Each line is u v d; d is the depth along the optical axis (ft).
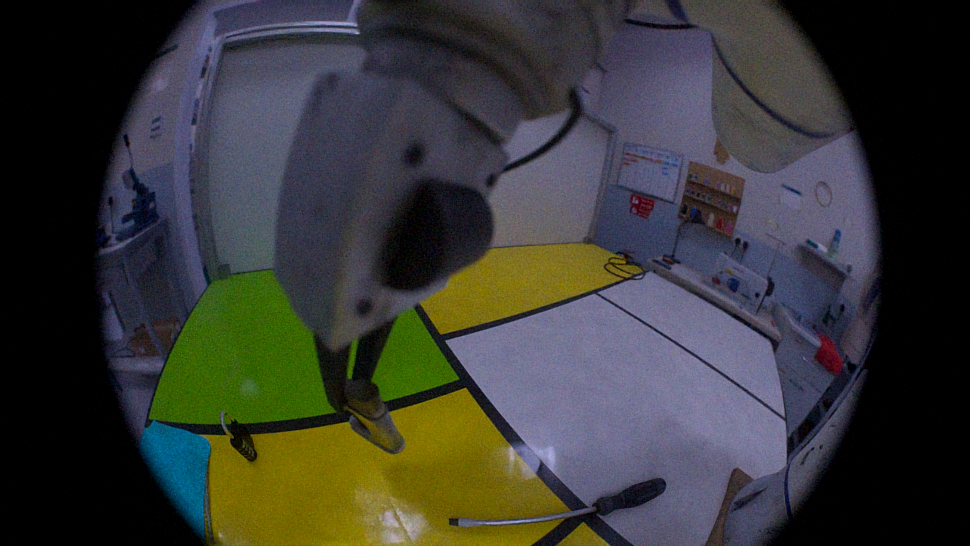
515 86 0.201
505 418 1.065
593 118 3.399
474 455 0.852
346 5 2.133
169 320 1.548
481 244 0.305
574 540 0.469
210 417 0.456
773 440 0.530
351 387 0.443
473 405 1.117
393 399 1.050
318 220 0.185
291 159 0.191
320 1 1.727
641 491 0.570
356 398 0.414
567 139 3.421
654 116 5.066
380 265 0.232
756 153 0.278
